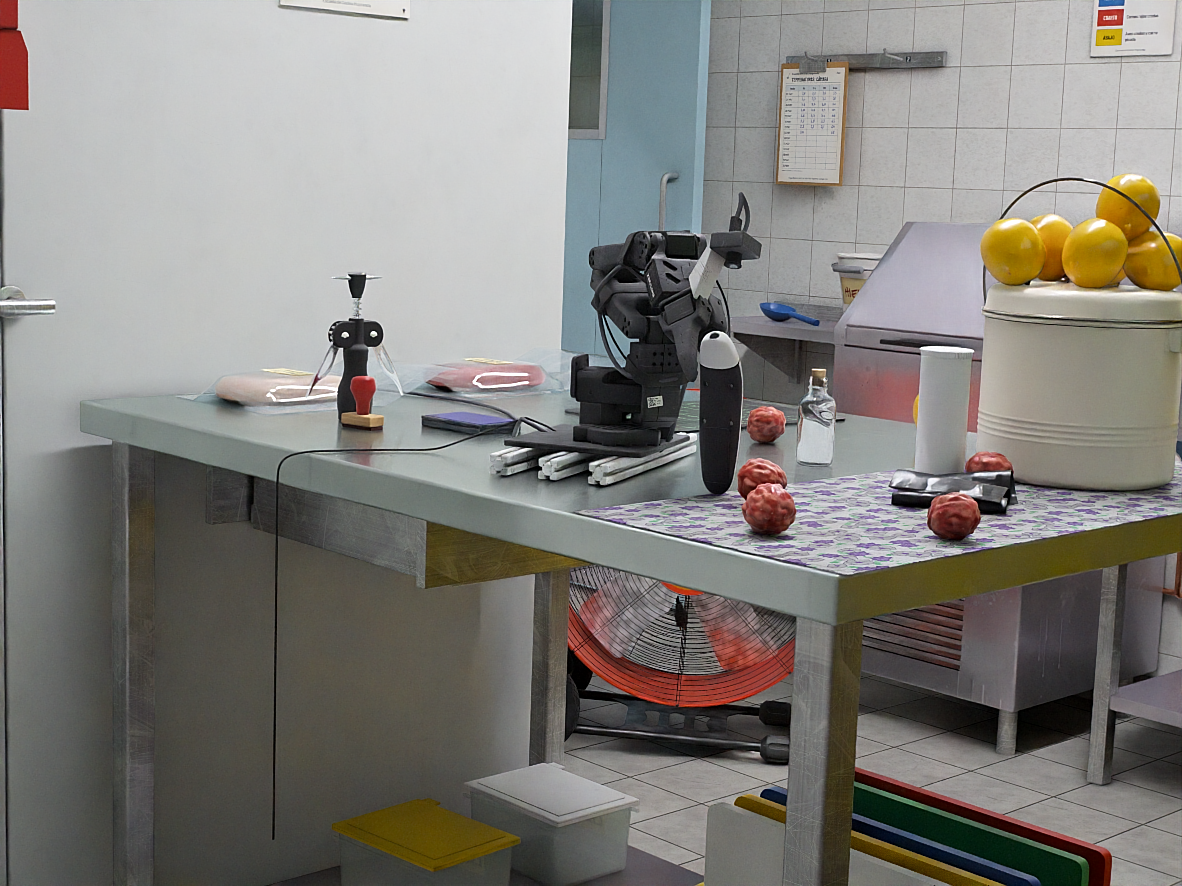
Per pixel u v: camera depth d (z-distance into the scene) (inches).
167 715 95.13
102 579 91.58
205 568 95.56
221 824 98.26
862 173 189.05
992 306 73.69
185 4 90.67
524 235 107.44
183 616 95.03
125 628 89.28
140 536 89.03
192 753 96.46
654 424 72.14
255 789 99.47
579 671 162.45
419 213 102.05
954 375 70.16
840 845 57.92
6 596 88.27
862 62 187.16
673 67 195.97
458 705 108.59
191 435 81.15
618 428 72.36
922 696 172.20
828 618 54.82
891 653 161.04
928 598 57.77
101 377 90.14
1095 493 71.22
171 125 90.99
